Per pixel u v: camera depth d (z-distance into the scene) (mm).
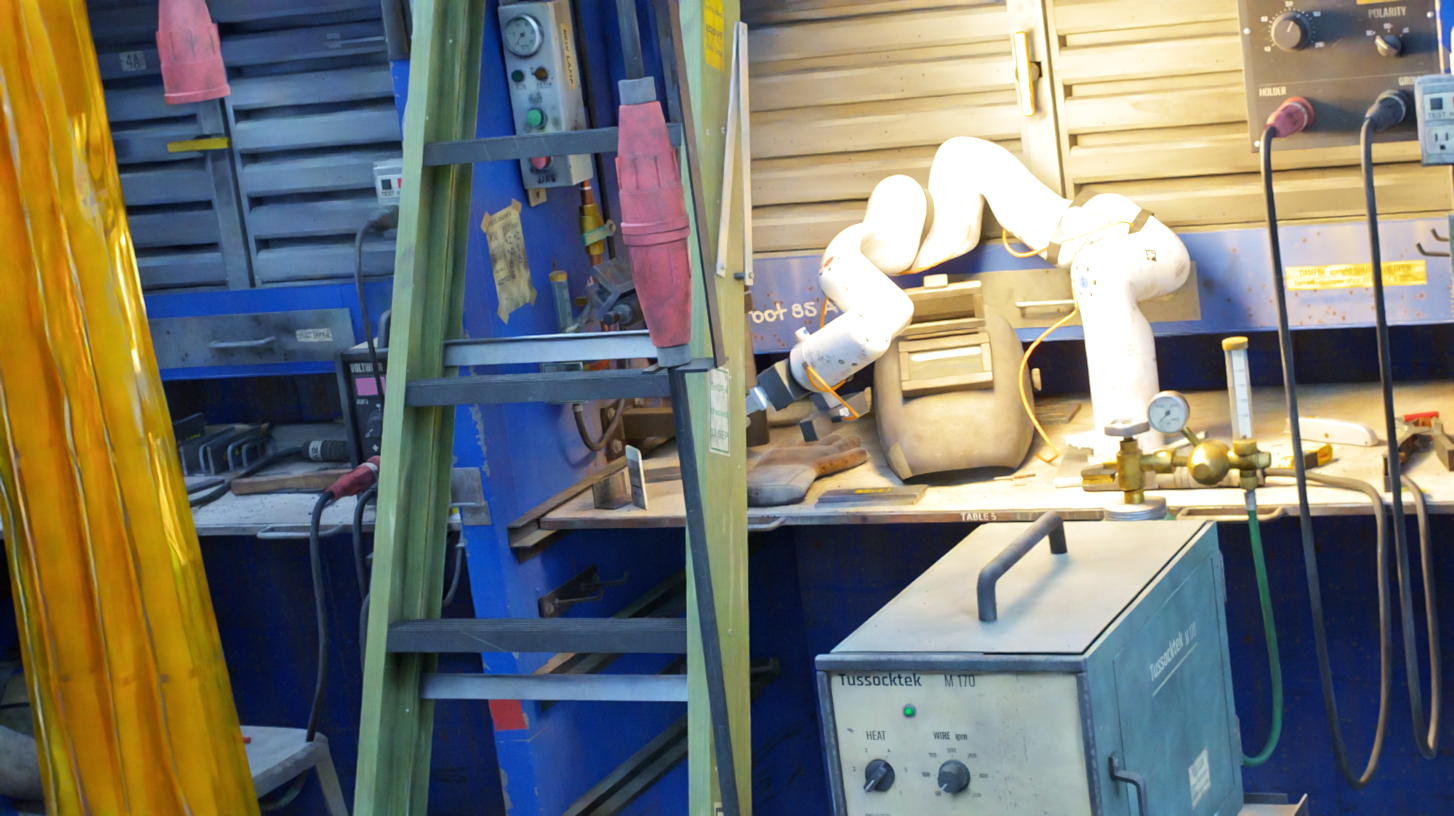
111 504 4748
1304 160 4138
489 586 4196
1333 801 4842
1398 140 3650
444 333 3829
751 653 4958
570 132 3657
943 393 4123
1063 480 4024
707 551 3285
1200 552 3406
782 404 3950
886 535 5059
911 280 4411
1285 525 4759
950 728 3086
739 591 3583
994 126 4315
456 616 5465
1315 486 3856
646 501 4213
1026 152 4304
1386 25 3620
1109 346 4026
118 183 4986
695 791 3458
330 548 5544
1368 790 4812
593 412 4460
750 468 4397
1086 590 3245
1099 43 4262
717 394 3552
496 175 4209
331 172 4804
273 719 5699
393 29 4003
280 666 5660
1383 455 3859
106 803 4193
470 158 3718
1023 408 4169
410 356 3763
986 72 4300
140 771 4311
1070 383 4851
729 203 3602
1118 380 4033
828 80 4405
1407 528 4677
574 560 4387
